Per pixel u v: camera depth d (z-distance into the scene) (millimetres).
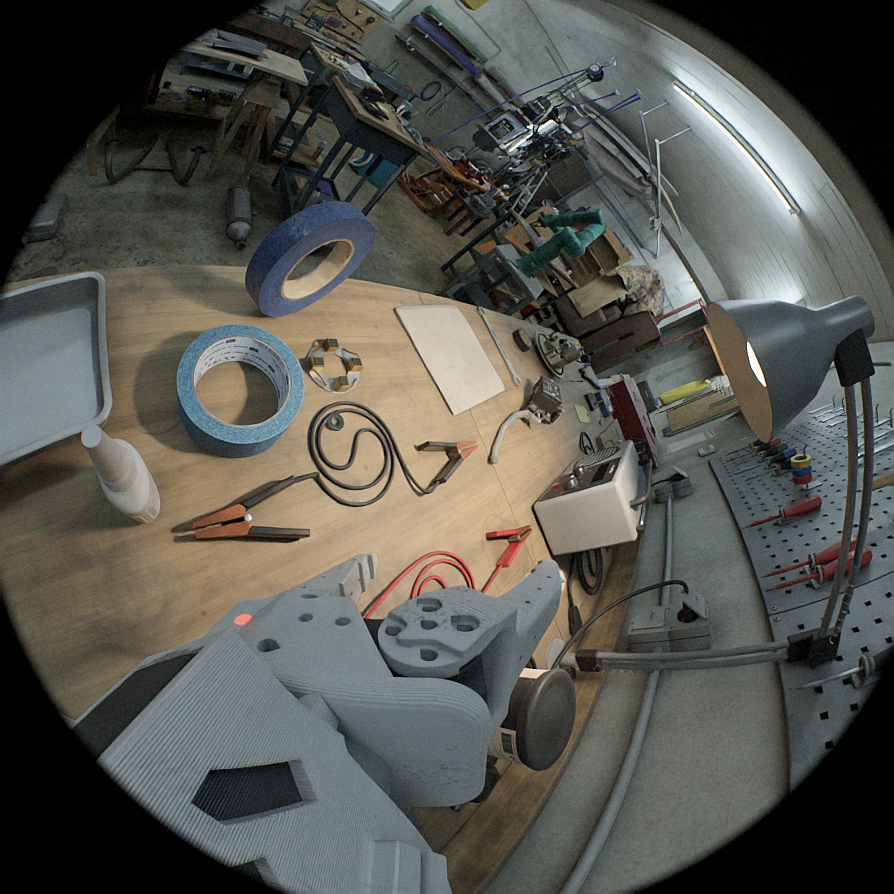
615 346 3527
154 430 151
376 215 2043
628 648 397
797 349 129
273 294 211
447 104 2703
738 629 286
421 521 311
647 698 266
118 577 104
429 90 2387
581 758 233
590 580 559
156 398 157
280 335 255
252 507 187
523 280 1680
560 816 159
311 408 261
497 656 60
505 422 487
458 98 2628
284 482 204
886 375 422
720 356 250
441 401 401
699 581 448
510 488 450
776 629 225
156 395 157
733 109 716
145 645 100
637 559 634
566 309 3567
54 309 81
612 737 245
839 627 118
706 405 1938
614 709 290
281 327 258
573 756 241
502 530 403
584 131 2880
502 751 150
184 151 827
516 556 407
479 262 1694
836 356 122
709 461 944
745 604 318
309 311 289
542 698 173
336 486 255
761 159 866
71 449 97
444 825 161
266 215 1246
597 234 1592
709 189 1893
